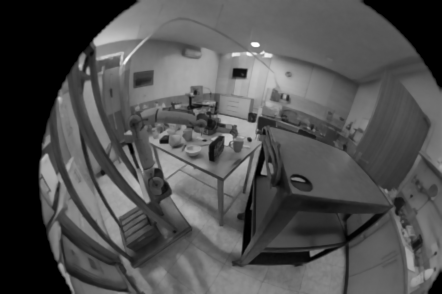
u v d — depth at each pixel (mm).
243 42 1957
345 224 1432
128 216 692
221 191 843
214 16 659
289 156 398
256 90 4147
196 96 2238
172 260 809
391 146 667
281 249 502
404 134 488
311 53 1719
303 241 553
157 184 657
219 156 854
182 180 1603
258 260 843
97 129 766
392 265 305
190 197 1418
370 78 1390
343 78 2430
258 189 799
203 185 1616
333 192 291
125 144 2070
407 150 536
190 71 2954
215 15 631
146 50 1046
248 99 4175
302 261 861
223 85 4480
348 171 438
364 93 1934
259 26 1050
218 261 929
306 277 880
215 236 1119
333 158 506
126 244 513
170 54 1803
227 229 1208
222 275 834
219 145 782
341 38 592
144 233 655
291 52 2087
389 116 526
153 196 683
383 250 503
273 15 617
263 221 381
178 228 925
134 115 346
